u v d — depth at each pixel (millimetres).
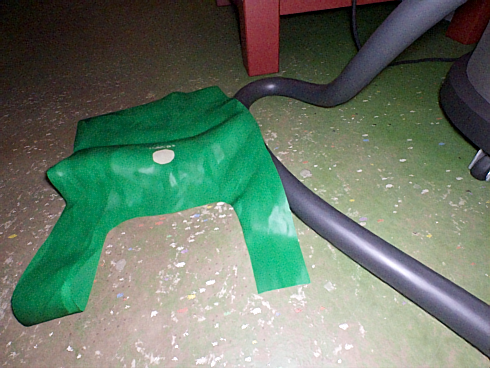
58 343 221
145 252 275
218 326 222
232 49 649
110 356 212
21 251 286
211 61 606
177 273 257
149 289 248
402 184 315
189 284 248
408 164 337
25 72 640
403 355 199
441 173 323
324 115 425
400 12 206
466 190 302
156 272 259
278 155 366
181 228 293
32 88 574
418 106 426
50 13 1054
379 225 278
